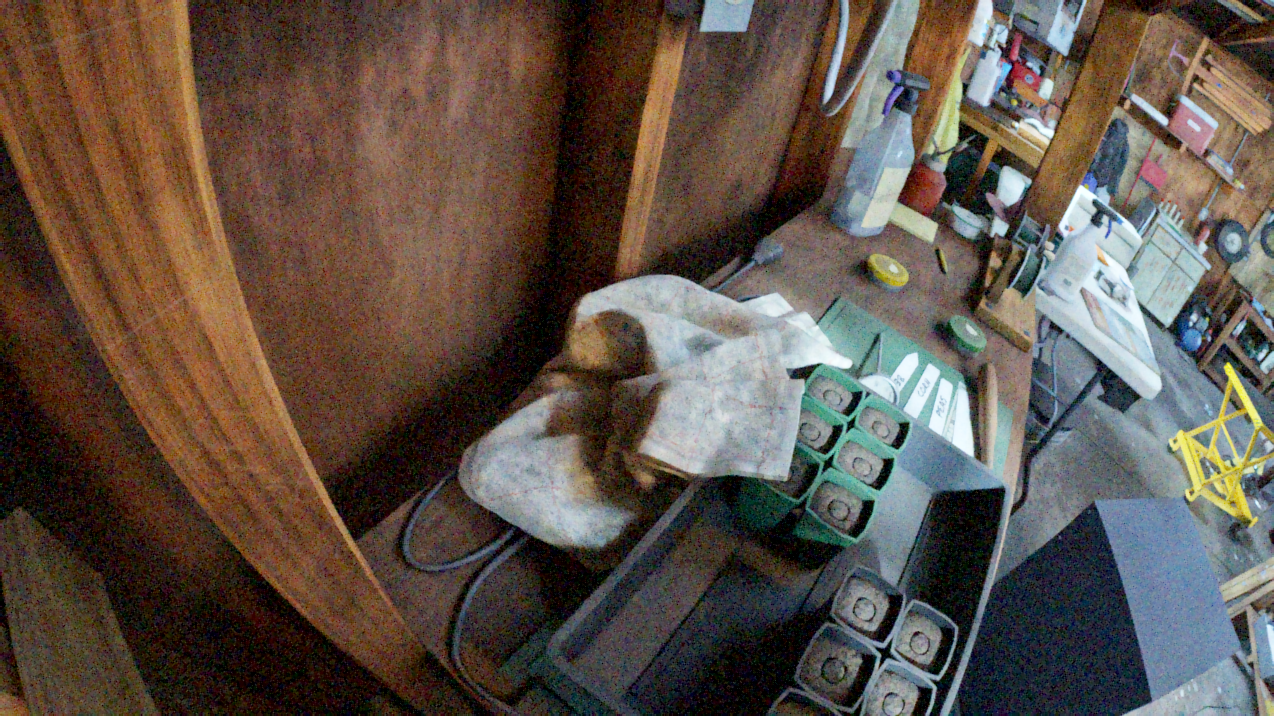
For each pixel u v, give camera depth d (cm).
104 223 5.7
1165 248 269.4
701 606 33.0
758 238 110.3
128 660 13.1
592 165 47.3
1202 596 62.6
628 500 37.1
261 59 21.3
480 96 37.2
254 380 10.8
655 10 35.0
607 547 33.2
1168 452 189.0
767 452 34.1
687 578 34.4
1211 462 193.5
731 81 65.4
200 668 36.4
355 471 49.2
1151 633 57.0
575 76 42.9
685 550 35.9
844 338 55.4
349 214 33.9
